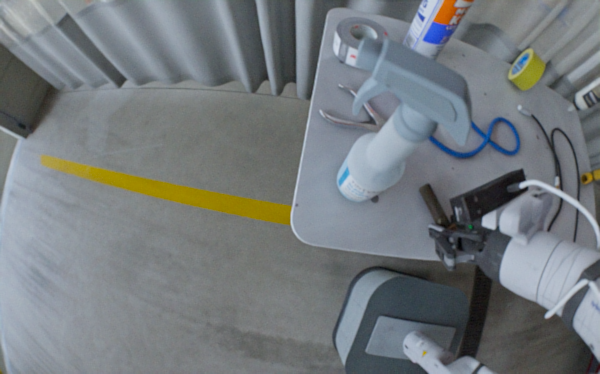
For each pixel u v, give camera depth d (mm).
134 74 1099
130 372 870
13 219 1066
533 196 165
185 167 1153
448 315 699
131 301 981
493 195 205
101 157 1176
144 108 1248
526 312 921
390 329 689
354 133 389
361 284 895
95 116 1252
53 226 1066
